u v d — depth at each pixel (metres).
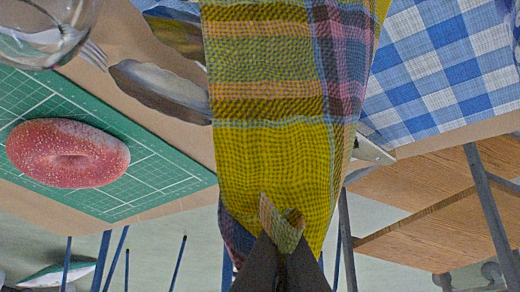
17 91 0.320
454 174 1.406
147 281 3.182
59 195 0.455
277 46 0.106
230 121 0.100
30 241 2.552
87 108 0.336
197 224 2.347
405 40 0.281
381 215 2.248
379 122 0.353
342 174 0.107
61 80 0.310
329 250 2.660
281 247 0.080
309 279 0.068
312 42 0.110
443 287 1.527
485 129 0.362
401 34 0.277
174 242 2.559
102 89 0.322
